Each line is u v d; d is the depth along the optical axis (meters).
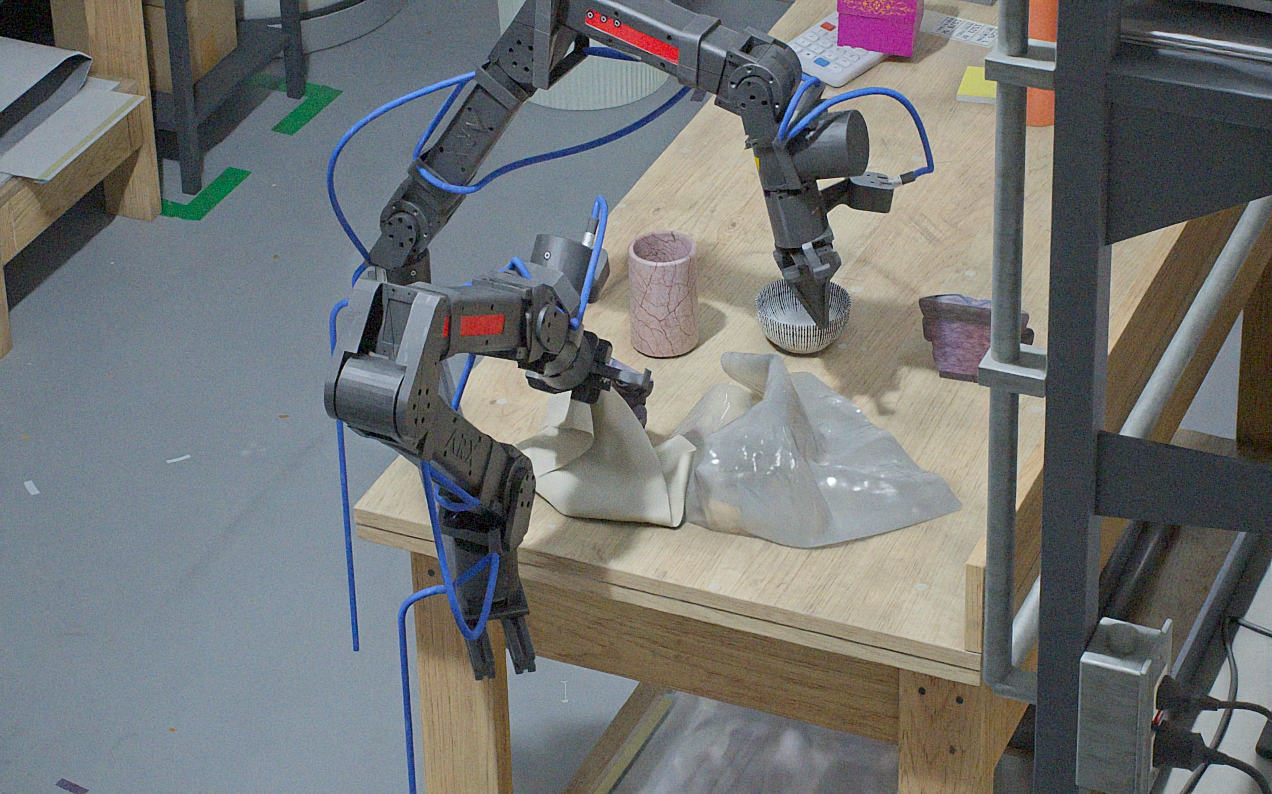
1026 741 4.142
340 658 4.775
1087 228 2.412
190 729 4.648
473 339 3.180
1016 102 2.404
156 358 5.464
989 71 2.389
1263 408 4.673
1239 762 2.570
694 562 3.447
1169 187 2.391
